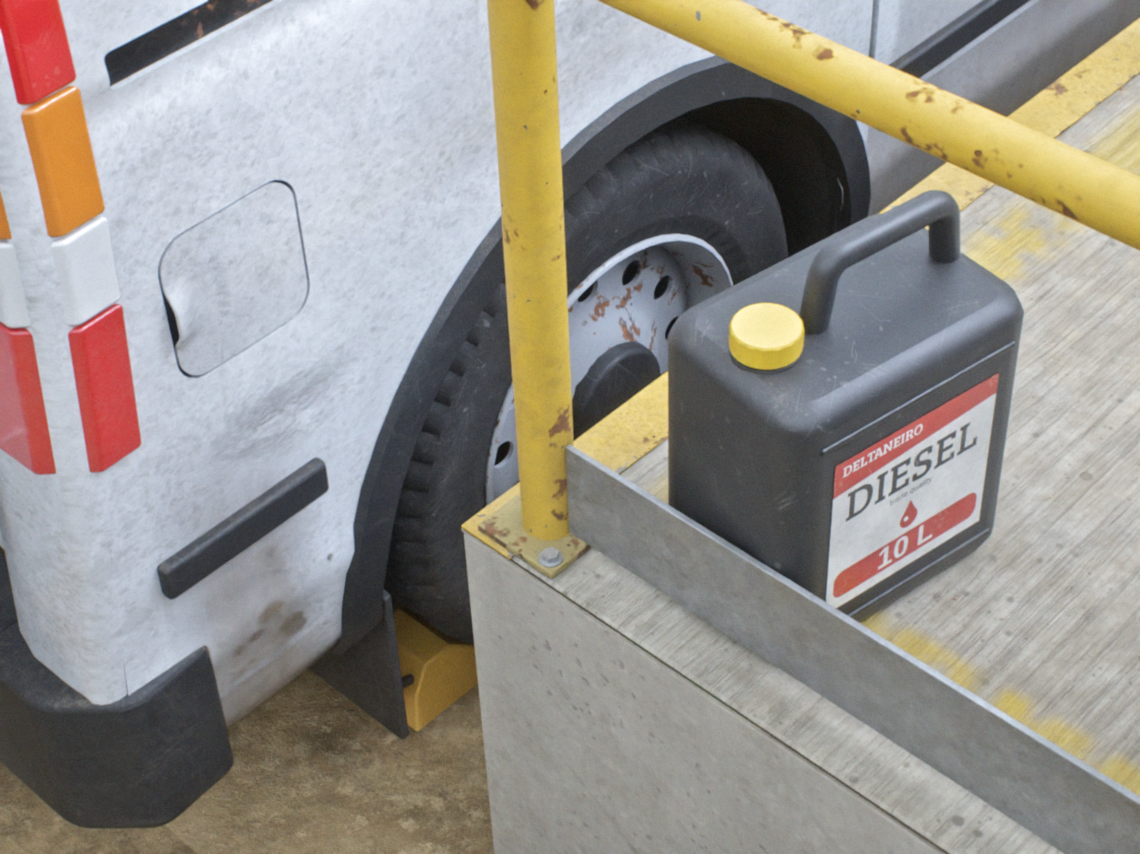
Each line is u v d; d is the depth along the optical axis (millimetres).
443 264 1990
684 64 2139
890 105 1261
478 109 1928
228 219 1751
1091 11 2786
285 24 1728
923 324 1606
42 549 1850
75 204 1622
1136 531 1814
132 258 1690
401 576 2274
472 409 2175
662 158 2244
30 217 1609
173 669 1963
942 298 1628
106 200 1649
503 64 1499
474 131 1938
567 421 1736
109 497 1791
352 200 1855
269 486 1948
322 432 1969
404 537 2225
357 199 1859
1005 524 1825
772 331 1568
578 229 2171
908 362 1579
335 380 1947
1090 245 2111
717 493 1659
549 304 1643
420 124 1878
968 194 2176
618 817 1919
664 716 1764
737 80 2199
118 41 1607
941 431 1642
